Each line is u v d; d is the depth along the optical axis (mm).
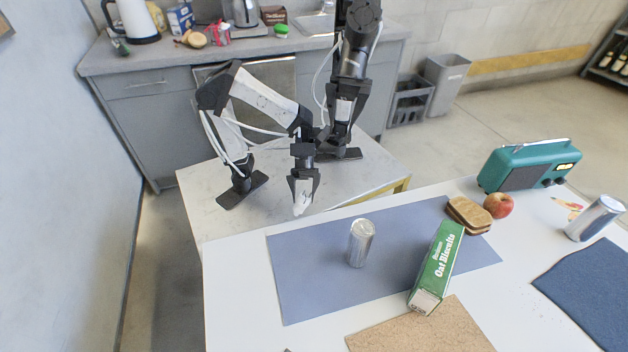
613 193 1897
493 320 620
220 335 600
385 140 2347
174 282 1450
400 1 2062
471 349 574
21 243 780
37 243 836
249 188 941
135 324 1302
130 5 1334
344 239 769
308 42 1456
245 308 641
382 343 583
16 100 880
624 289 666
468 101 2826
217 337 597
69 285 929
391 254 735
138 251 1584
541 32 2677
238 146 800
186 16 1550
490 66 2751
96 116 1372
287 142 1166
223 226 854
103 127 1419
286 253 738
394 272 698
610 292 661
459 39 2452
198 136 1680
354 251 653
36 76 999
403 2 2074
